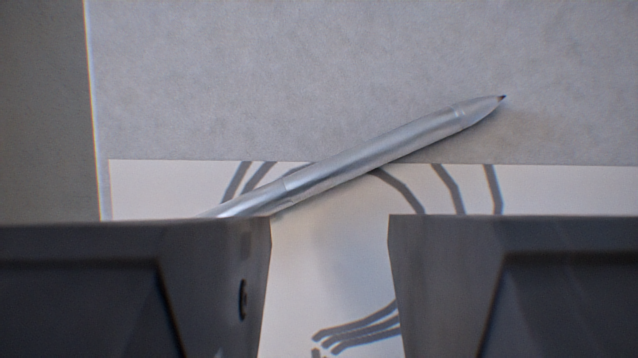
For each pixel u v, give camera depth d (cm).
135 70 17.0
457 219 6.6
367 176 17.6
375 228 18.0
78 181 109.9
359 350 18.9
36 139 108.1
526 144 17.4
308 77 17.0
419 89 17.0
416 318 9.8
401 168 17.5
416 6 16.5
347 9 16.5
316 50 16.8
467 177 17.6
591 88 17.0
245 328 9.9
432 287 8.2
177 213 17.9
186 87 17.1
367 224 17.9
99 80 17.0
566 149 17.4
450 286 7.0
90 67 17.0
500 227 5.1
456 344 6.7
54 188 110.3
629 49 16.7
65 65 104.9
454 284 6.8
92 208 111.1
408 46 16.7
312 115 17.2
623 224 5.1
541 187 17.6
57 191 110.4
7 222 111.9
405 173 17.5
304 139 17.4
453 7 16.5
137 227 5.2
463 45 16.7
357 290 18.4
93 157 108.8
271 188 16.8
